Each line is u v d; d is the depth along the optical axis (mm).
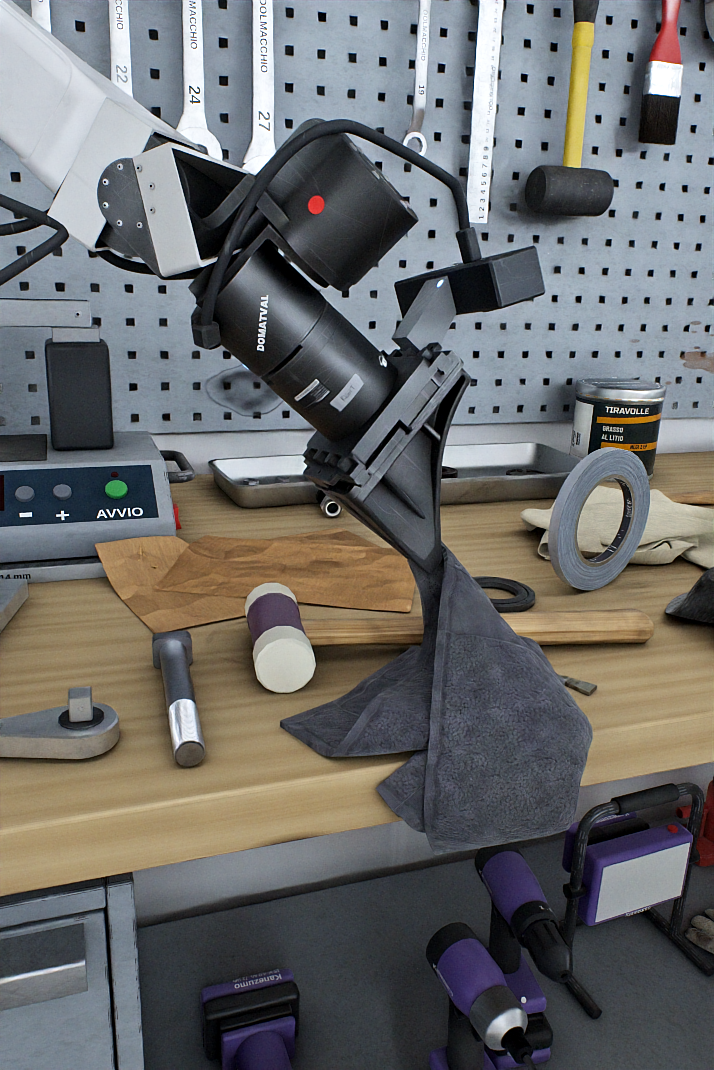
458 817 480
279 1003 1062
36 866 432
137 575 738
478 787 477
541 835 473
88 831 436
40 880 436
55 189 435
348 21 988
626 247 1192
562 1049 1096
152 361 1031
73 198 427
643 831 1201
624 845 1169
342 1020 1126
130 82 904
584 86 1053
